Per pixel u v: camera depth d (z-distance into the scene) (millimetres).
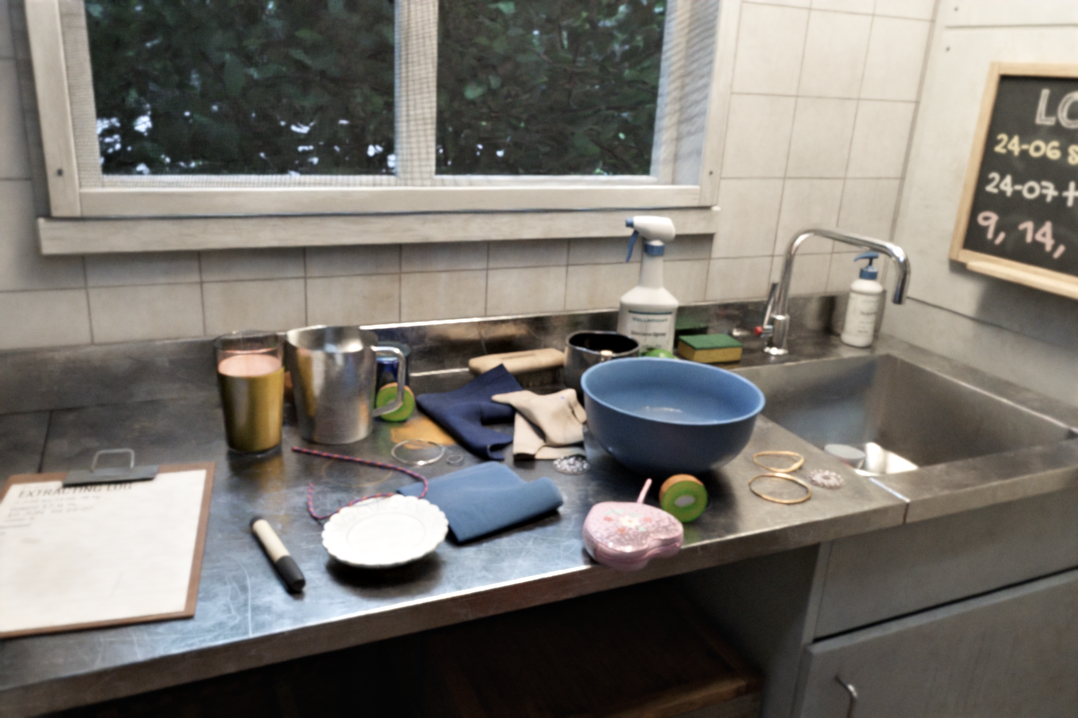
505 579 868
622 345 1391
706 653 1218
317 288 1319
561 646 1215
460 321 1413
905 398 1646
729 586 1261
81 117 1186
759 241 1639
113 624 763
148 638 752
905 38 1626
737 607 1247
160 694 1430
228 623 778
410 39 1244
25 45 1067
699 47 1497
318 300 1326
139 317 1227
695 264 1595
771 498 1062
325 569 867
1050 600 1307
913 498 1088
